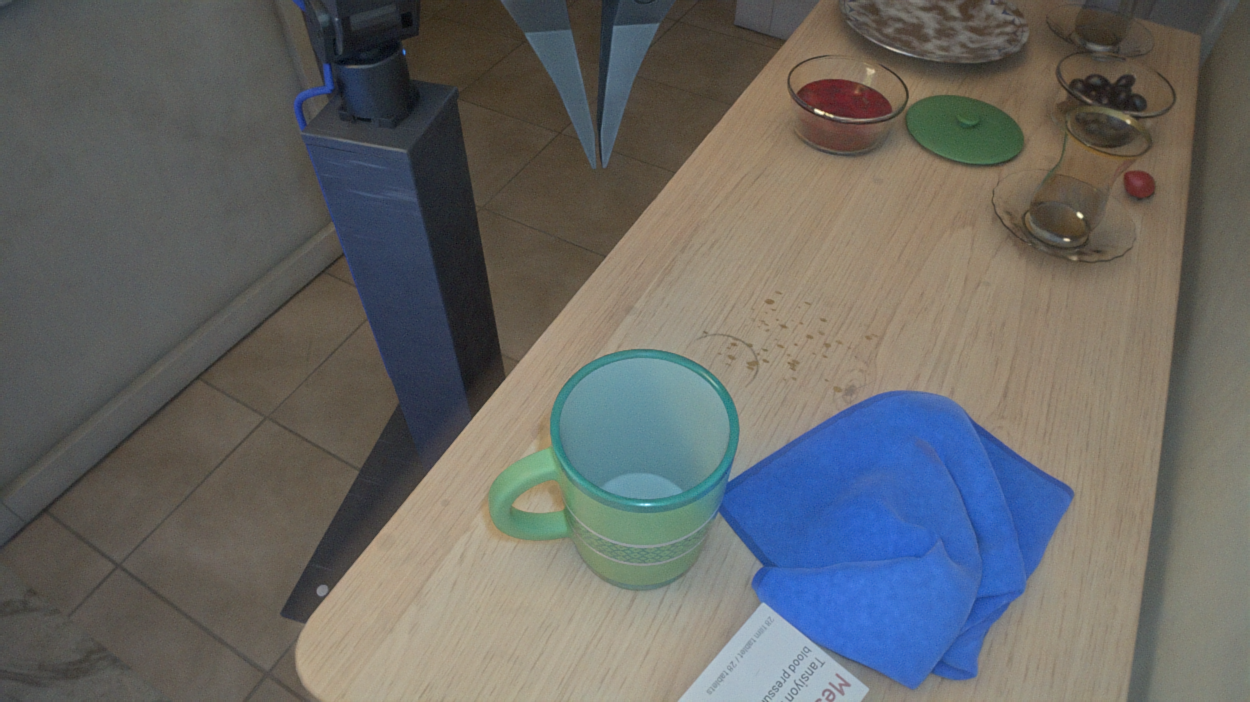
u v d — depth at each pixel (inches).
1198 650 14.95
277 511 50.46
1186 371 21.82
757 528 17.73
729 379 20.54
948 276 23.07
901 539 16.51
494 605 16.58
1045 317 22.05
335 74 25.05
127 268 49.33
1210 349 20.72
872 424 19.19
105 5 41.47
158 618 45.74
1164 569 17.99
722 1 95.50
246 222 56.30
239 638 45.08
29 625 45.03
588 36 89.65
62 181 43.40
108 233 47.20
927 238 24.14
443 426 38.54
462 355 34.17
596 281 22.81
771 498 18.22
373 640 16.06
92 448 51.34
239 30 49.37
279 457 53.10
